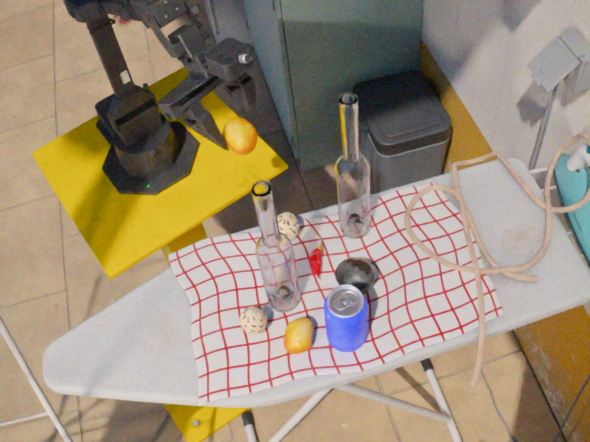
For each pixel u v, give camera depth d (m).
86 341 1.138
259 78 2.792
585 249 1.151
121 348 1.124
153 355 1.111
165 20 0.855
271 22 2.034
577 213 1.169
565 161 1.229
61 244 2.373
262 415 1.929
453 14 1.805
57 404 2.000
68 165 1.471
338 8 1.941
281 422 1.911
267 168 1.407
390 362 1.067
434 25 1.973
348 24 1.997
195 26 0.855
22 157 2.661
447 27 1.877
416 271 1.160
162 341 1.126
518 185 1.250
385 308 1.123
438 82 2.087
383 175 2.088
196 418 1.927
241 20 2.787
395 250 1.190
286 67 2.067
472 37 1.728
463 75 1.869
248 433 1.875
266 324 1.096
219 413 1.931
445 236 1.197
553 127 1.437
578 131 1.333
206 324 1.136
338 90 2.199
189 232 1.623
